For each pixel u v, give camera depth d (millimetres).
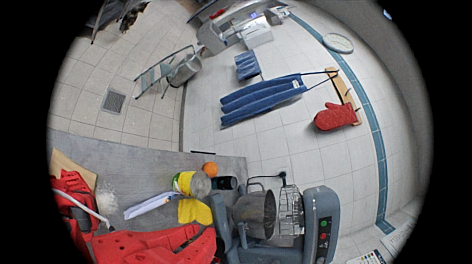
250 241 363
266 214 490
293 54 732
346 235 344
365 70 398
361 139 434
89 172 77
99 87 399
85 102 277
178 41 1423
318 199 267
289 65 741
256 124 812
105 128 500
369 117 405
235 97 877
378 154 346
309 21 654
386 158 300
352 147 465
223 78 1073
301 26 704
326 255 173
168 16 1100
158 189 240
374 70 342
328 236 199
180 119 1335
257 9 1946
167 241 53
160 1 756
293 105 696
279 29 833
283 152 688
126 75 674
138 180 196
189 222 273
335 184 489
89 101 319
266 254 296
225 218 383
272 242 346
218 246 307
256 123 813
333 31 520
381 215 219
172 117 1246
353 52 440
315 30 624
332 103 512
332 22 506
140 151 220
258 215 327
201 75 1304
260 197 383
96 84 358
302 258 226
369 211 301
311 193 311
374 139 376
